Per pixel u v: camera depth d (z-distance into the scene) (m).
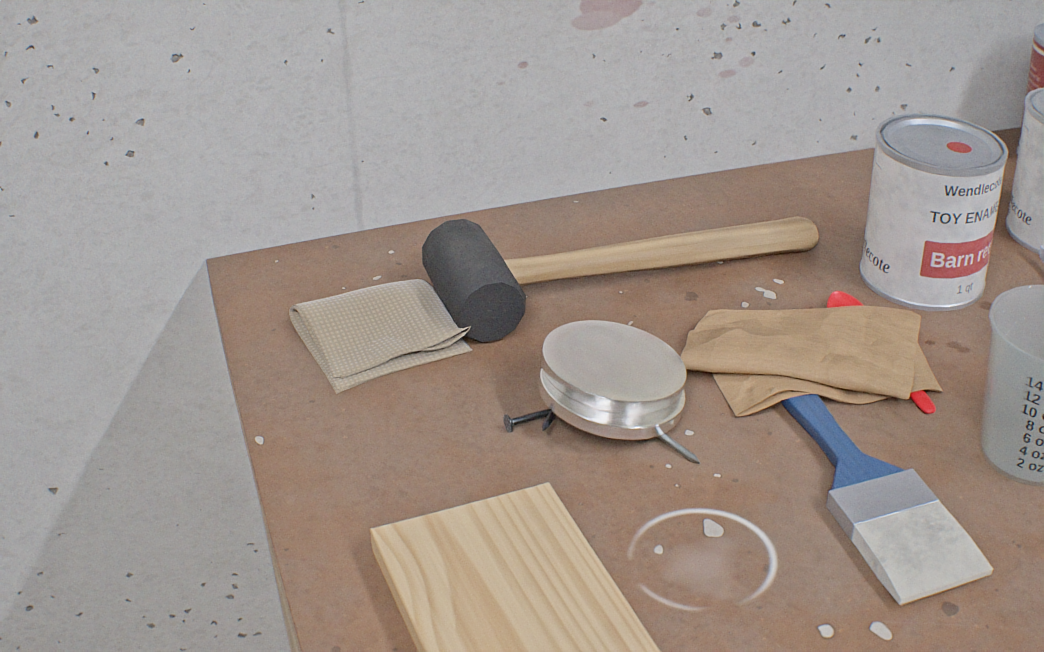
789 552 0.718
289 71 0.984
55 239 0.986
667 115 1.122
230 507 1.183
